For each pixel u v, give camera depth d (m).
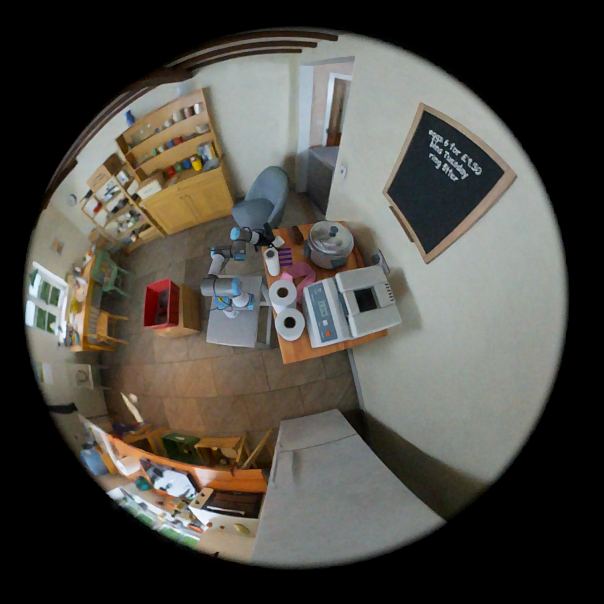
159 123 0.717
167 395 1.486
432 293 0.525
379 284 0.646
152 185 1.229
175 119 0.743
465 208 0.271
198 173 1.406
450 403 0.405
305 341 0.871
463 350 0.378
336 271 0.997
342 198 1.076
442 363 0.486
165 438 1.097
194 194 1.667
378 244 0.834
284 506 0.319
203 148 1.251
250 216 1.732
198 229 2.221
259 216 1.732
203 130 1.045
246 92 0.807
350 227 1.103
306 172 2.088
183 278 1.964
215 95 0.720
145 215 1.601
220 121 1.101
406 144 0.354
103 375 1.408
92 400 0.948
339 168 0.948
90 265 1.228
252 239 0.822
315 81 0.754
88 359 1.221
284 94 0.927
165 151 1.051
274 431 1.438
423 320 0.599
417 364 0.654
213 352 1.693
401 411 0.781
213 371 1.628
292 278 0.979
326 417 1.318
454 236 0.346
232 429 1.423
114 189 1.050
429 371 0.565
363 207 0.861
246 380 1.614
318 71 0.598
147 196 1.323
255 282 1.125
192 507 0.279
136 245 2.014
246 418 1.477
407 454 0.629
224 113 1.010
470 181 0.209
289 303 0.699
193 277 1.969
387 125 0.383
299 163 1.912
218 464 1.172
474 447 0.184
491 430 0.147
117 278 1.975
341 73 0.597
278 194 1.628
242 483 0.601
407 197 0.500
